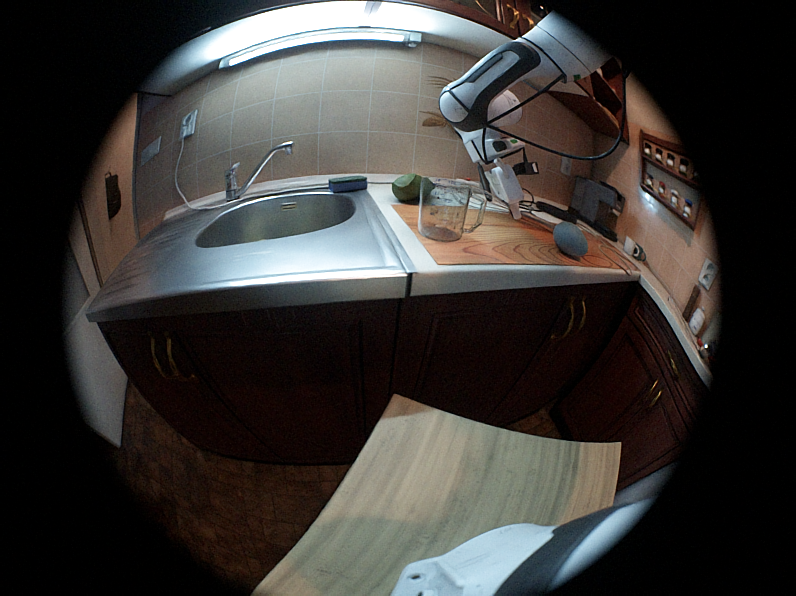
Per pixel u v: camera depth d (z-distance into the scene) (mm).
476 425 218
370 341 327
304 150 594
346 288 234
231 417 400
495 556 56
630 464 237
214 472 551
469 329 367
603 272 326
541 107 557
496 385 534
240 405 383
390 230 331
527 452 184
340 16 167
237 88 352
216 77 255
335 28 245
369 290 241
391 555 99
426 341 362
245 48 183
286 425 457
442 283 255
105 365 359
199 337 266
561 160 729
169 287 199
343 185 550
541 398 773
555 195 844
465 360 421
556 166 749
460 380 466
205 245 383
